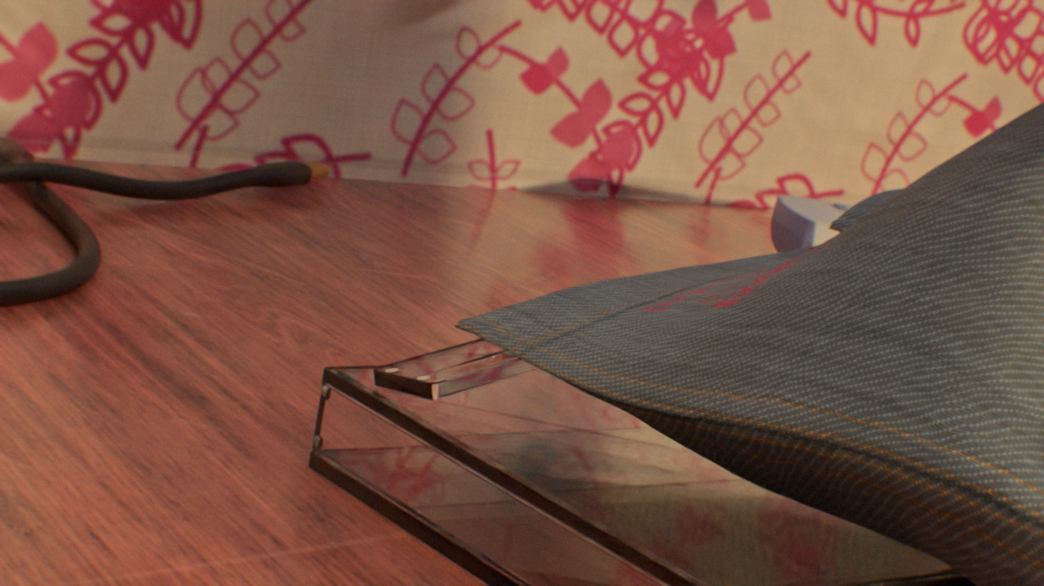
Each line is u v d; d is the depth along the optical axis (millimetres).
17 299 587
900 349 432
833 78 958
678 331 470
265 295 650
